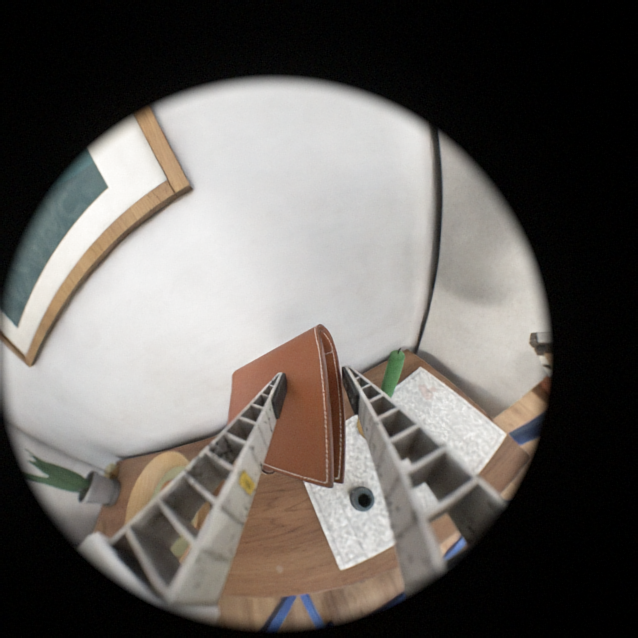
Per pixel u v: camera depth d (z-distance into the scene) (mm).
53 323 146
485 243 120
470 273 172
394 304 304
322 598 287
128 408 319
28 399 200
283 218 175
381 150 115
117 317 194
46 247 86
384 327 341
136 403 314
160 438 431
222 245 181
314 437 69
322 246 208
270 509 237
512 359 134
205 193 135
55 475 183
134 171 88
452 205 137
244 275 214
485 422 160
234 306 239
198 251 178
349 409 342
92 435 362
